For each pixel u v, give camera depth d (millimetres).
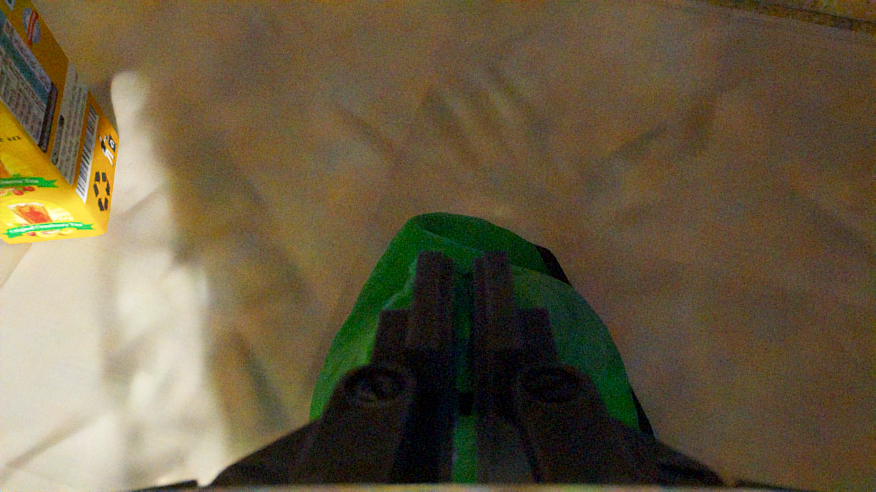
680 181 313
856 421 261
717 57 348
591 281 290
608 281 290
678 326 280
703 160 318
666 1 367
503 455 112
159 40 361
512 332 118
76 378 275
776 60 346
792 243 297
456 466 214
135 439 263
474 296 140
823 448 256
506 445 111
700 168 316
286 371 274
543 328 134
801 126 327
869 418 261
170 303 289
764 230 300
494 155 322
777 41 352
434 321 121
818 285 288
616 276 291
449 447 123
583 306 217
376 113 335
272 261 298
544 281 205
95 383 273
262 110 337
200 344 280
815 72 342
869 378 269
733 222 303
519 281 177
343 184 316
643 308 284
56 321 286
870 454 255
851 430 259
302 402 268
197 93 343
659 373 271
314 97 341
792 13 363
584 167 318
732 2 368
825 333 278
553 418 101
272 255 299
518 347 113
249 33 362
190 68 351
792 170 315
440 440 122
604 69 346
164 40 361
